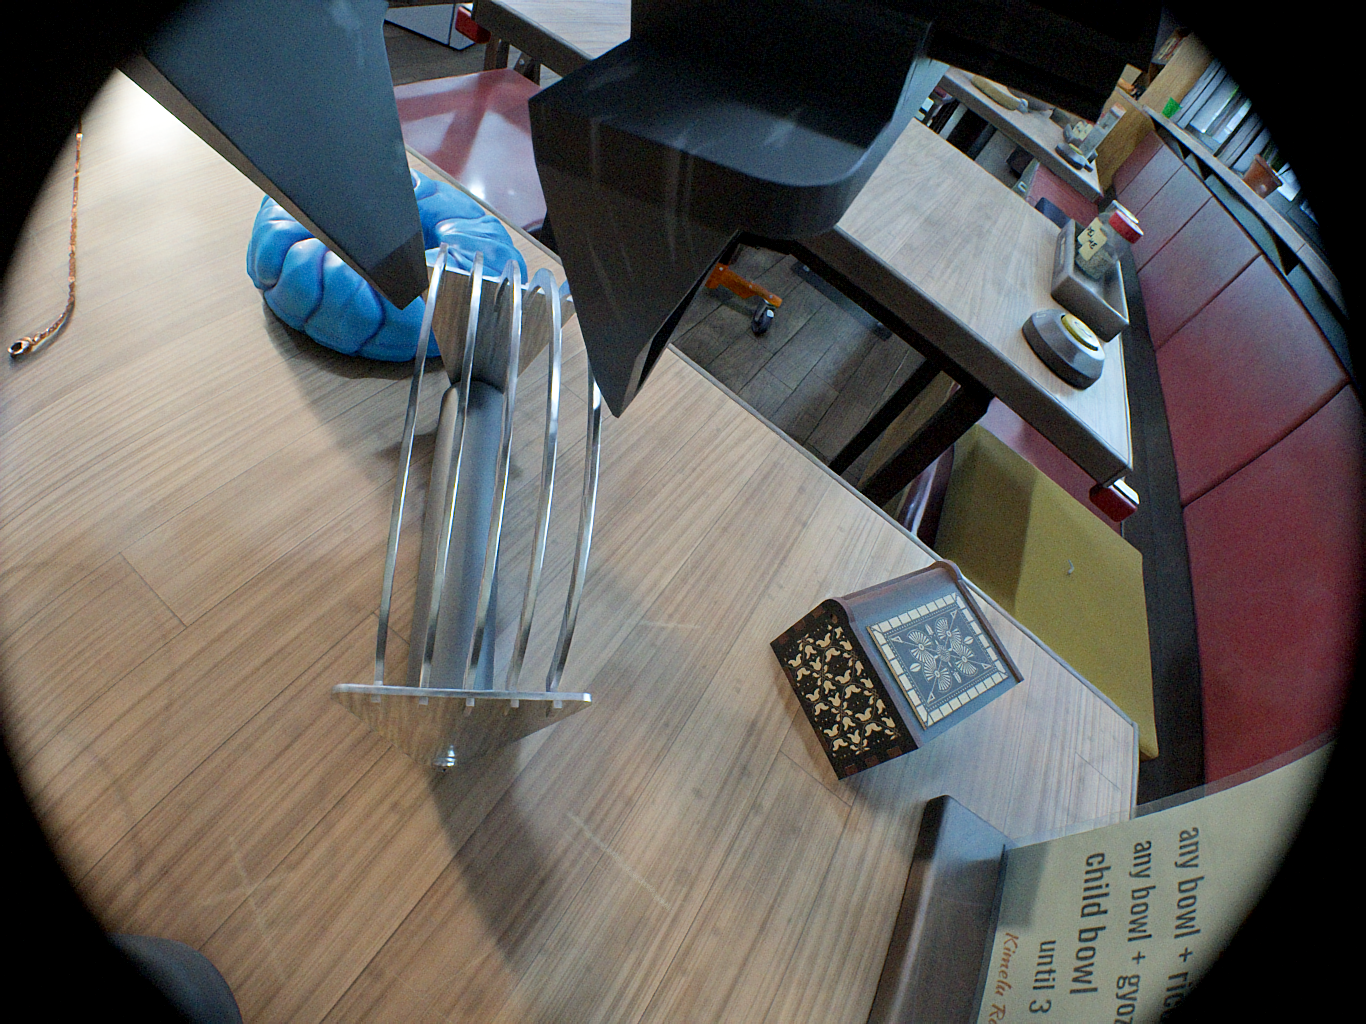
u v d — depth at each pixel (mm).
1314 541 626
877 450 1407
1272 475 767
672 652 210
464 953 140
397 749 161
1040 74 52
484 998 136
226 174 254
